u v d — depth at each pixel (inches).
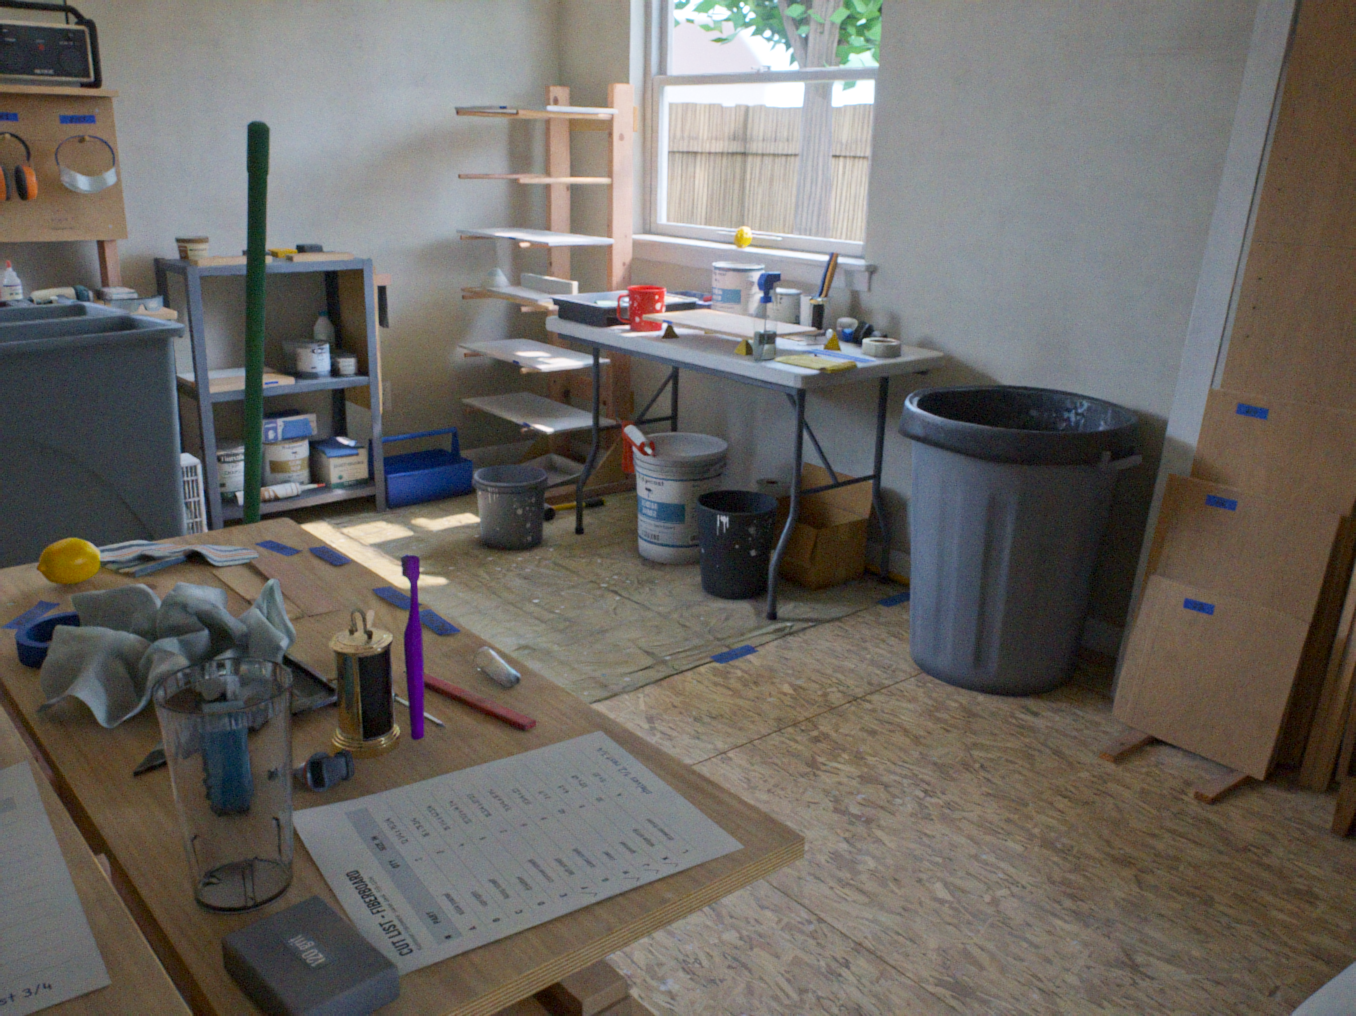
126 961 26.13
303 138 161.91
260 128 53.24
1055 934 81.41
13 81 138.64
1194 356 108.43
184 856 34.00
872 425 147.79
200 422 149.75
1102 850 91.37
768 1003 74.18
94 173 141.52
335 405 173.59
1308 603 99.49
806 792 98.53
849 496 147.87
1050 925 82.34
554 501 173.90
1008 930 81.70
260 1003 27.97
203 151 154.04
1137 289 117.79
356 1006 27.65
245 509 62.85
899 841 91.89
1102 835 93.38
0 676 44.87
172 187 152.70
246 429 60.57
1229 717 102.81
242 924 31.14
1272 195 101.71
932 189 134.59
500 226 184.87
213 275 145.86
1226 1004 75.09
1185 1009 74.56
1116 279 119.32
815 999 74.63
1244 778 101.27
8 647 47.37
